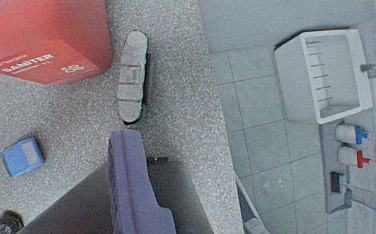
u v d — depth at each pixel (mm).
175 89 368
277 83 1340
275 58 1321
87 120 351
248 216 1100
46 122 342
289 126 1356
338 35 1073
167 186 229
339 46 1128
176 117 369
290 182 1366
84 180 242
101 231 129
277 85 1340
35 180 340
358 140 1175
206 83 374
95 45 255
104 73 353
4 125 331
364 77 1075
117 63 356
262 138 1334
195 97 372
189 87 371
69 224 133
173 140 369
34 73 236
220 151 379
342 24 1046
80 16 197
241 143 1318
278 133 1347
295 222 1380
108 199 186
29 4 129
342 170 1382
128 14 356
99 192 203
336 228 1433
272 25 933
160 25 363
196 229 140
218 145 378
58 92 344
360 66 1064
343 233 1446
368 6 774
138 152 70
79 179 351
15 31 137
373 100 1085
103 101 354
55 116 344
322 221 1411
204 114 375
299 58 1069
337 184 1301
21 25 134
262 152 1336
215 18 749
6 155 296
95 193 199
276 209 1358
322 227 1414
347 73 1119
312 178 1388
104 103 354
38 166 341
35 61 201
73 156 349
